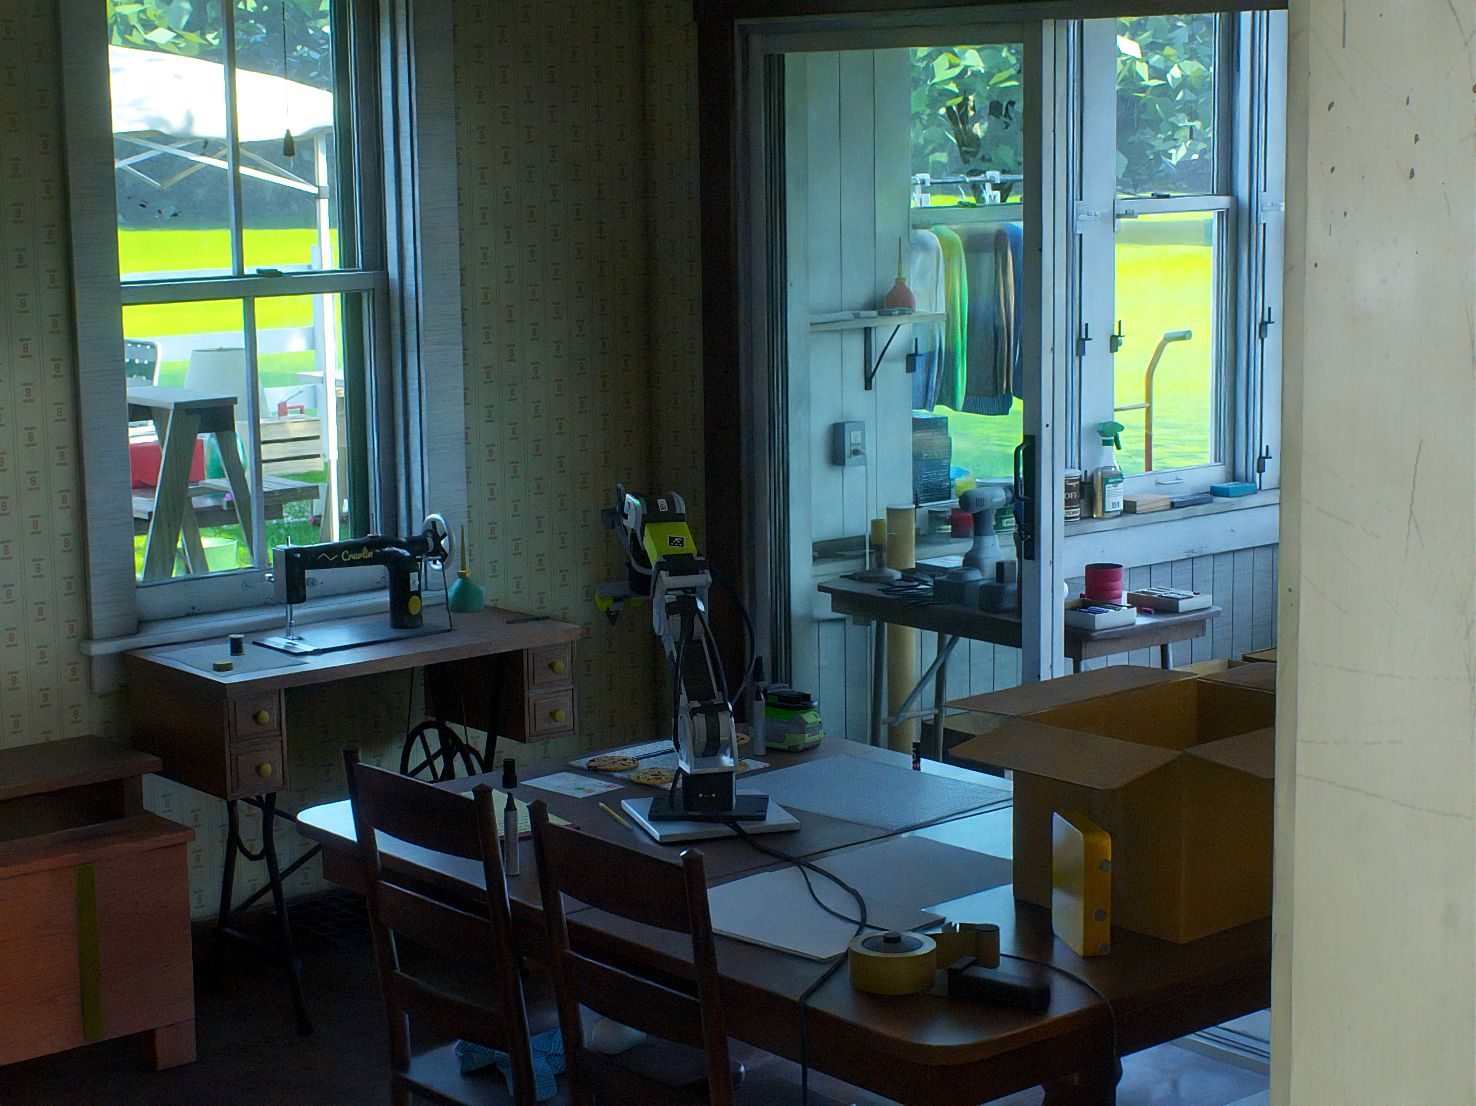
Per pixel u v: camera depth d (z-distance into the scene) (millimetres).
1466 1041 975
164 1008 5341
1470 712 958
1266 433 8087
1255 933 3601
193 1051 5393
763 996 3403
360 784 3931
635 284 6460
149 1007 5319
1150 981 3410
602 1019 4078
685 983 3600
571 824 4181
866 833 4129
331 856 4280
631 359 6478
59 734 5637
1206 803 3561
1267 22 7889
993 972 3346
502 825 4182
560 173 6285
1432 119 942
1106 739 3611
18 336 5481
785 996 3374
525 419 6301
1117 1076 3661
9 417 5488
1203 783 3553
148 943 5302
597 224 6369
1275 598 8124
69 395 5566
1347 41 966
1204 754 3505
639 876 3417
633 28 6372
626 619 6557
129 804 5316
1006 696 3881
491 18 6117
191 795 5852
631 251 6442
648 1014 3477
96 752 5414
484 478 6246
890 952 3373
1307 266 991
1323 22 973
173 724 5498
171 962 5339
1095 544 7564
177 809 5834
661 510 4374
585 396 6404
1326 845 1014
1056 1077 3367
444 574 5822
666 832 4088
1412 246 954
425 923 3857
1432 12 937
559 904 3629
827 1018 3311
